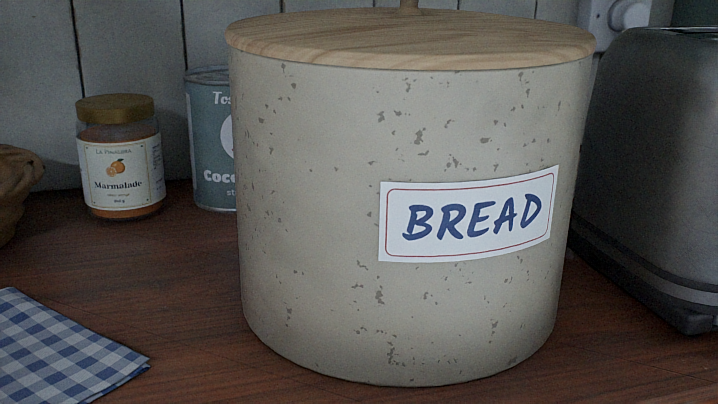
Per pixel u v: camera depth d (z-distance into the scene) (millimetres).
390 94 336
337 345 398
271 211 394
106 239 591
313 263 385
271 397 391
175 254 565
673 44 436
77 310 478
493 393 398
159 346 438
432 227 361
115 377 401
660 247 449
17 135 669
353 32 366
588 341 452
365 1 734
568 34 397
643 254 466
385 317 383
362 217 363
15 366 412
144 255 563
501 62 335
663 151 439
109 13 657
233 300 495
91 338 441
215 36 697
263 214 401
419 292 376
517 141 358
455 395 396
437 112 339
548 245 406
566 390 402
